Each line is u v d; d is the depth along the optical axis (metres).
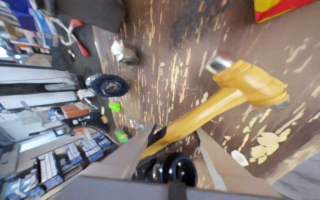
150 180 0.258
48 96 0.835
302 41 0.091
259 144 0.142
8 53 2.797
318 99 0.097
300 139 0.115
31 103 0.772
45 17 0.570
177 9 0.146
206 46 0.140
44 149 3.438
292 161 0.126
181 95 0.196
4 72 0.623
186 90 0.185
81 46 0.420
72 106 0.827
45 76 0.773
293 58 0.098
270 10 0.084
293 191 0.246
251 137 0.146
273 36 0.101
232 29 0.118
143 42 0.208
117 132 0.478
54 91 0.631
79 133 4.444
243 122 0.145
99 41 0.320
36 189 1.966
